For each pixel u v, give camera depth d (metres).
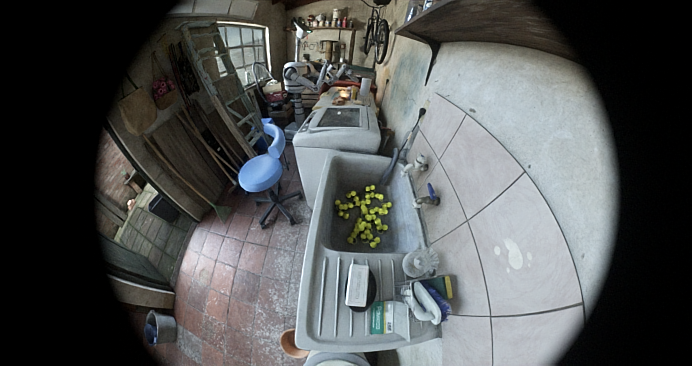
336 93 1.532
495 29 0.093
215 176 1.288
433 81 0.491
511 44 0.102
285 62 2.302
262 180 0.925
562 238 0.076
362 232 0.696
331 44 1.989
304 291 0.350
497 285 0.183
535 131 0.132
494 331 0.136
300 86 1.532
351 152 0.834
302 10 1.370
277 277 1.026
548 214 0.110
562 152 0.083
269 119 1.909
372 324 0.320
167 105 0.421
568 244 0.065
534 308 0.083
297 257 1.175
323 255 0.443
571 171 0.069
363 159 0.776
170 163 0.647
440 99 0.446
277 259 1.125
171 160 0.643
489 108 0.242
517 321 0.101
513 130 0.186
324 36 1.956
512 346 0.078
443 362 0.208
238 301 0.795
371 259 0.456
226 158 1.385
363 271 0.369
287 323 0.800
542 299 0.076
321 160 0.922
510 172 0.199
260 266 1.047
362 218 0.748
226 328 0.599
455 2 0.081
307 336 0.267
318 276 0.397
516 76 0.135
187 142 0.798
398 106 0.986
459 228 0.350
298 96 1.692
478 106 0.279
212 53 0.652
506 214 0.205
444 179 0.446
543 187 0.127
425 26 0.255
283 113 2.225
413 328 0.313
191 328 0.429
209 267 0.879
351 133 0.762
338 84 1.898
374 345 0.271
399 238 0.666
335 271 0.415
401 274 0.431
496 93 0.207
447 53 0.350
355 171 0.825
